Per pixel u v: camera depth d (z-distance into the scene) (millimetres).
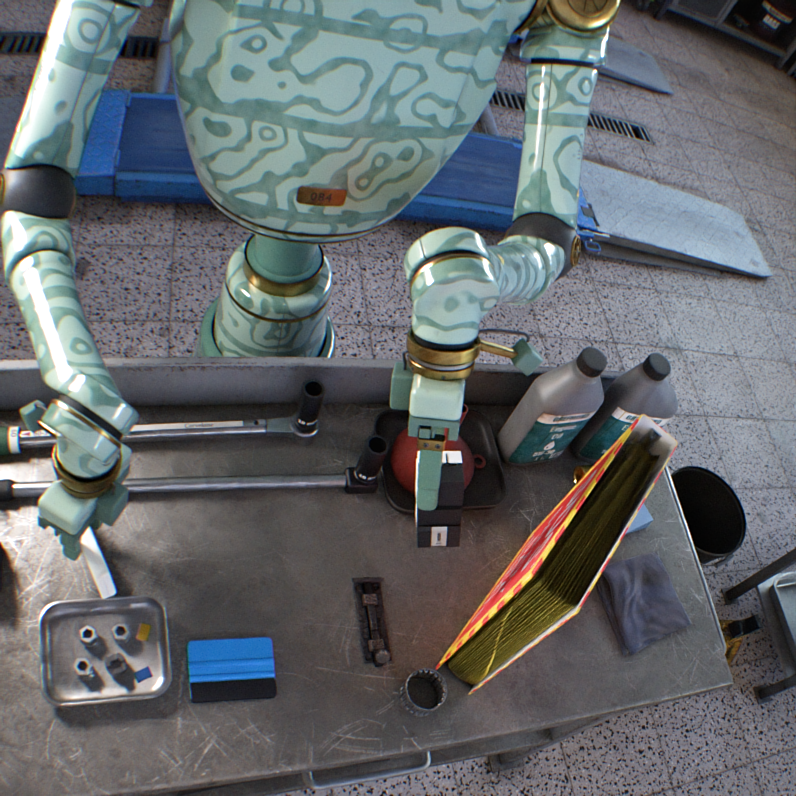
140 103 1941
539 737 1507
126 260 1851
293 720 798
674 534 1180
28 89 1907
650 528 1163
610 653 1032
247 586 837
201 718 749
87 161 1775
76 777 656
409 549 959
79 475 600
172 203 2002
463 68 731
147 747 707
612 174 2964
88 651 711
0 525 715
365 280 2220
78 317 592
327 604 876
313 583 878
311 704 815
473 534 1013
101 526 746
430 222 2457
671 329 2797
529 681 957
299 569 877
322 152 748
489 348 682
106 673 712
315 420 918
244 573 842
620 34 3927
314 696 821
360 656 868
